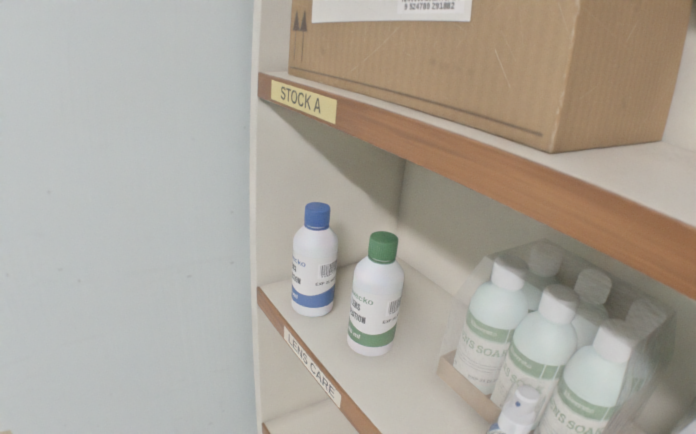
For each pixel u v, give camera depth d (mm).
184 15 390
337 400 375
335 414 631
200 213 483
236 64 439
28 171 364
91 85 369
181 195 463
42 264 403
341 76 324
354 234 556
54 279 415
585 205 161
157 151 430
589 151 215
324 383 391
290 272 524
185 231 481
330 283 451
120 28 363
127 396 518
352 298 400
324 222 428
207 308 536
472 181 210
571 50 175
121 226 438
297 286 449
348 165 509
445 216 511
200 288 520
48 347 436
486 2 206
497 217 446
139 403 532
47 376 446
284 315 460
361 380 381
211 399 597
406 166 556
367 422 337
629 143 247
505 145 203
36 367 435
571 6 169
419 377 389
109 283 452
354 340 409
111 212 426
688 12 241
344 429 606
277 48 408
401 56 267
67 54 346
